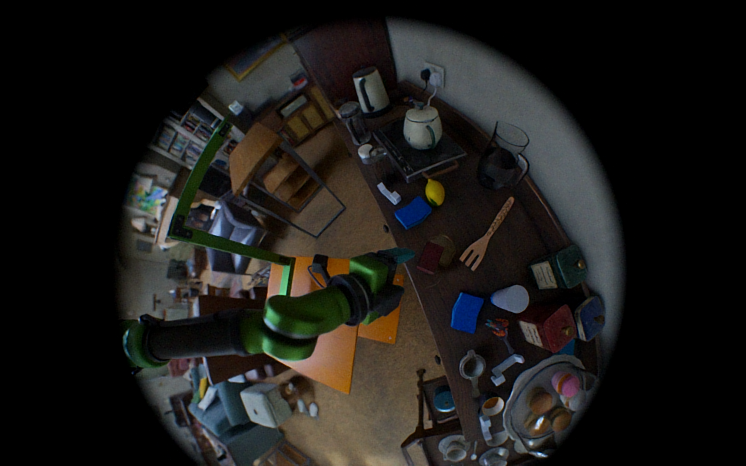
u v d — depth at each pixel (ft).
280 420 3.942
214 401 4.726
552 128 0.487
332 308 0.491
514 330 1.049
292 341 0.379
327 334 1.744
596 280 0.580
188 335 0.291
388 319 4.224
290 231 6.027
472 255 1.252
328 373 1.672
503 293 0.906
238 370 2.423
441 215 1.414
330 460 4.042
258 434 3.974
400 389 3.839
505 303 0.857
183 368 6.278
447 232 1.376
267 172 7.803
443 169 1.459
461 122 1.278
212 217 6.490
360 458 3.731
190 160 4.306
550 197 0.839
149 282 7.753
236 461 2.521
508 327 1.074
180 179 4.497
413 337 3.975
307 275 1.950
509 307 0.831
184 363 6.460
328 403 4.461
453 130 1.469
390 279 0.687
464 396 1.097
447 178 1.434
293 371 5.092
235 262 4.895
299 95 4.554
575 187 0.559
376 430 3.800
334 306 0.498
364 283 0.596
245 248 1.148
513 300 0.827
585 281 0.698
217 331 0.330
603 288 0.517
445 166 1.391
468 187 1.349
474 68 0.660
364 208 5.009
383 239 4.640
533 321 0.808
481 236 1.263
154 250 7.730
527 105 0.542
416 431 1.633
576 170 0.488
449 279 1.319
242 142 3.207
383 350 4.179
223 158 5.588
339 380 1.616
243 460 2.745
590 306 0.534
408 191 1.559
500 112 0.819
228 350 0.339
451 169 1.307
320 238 5.420
